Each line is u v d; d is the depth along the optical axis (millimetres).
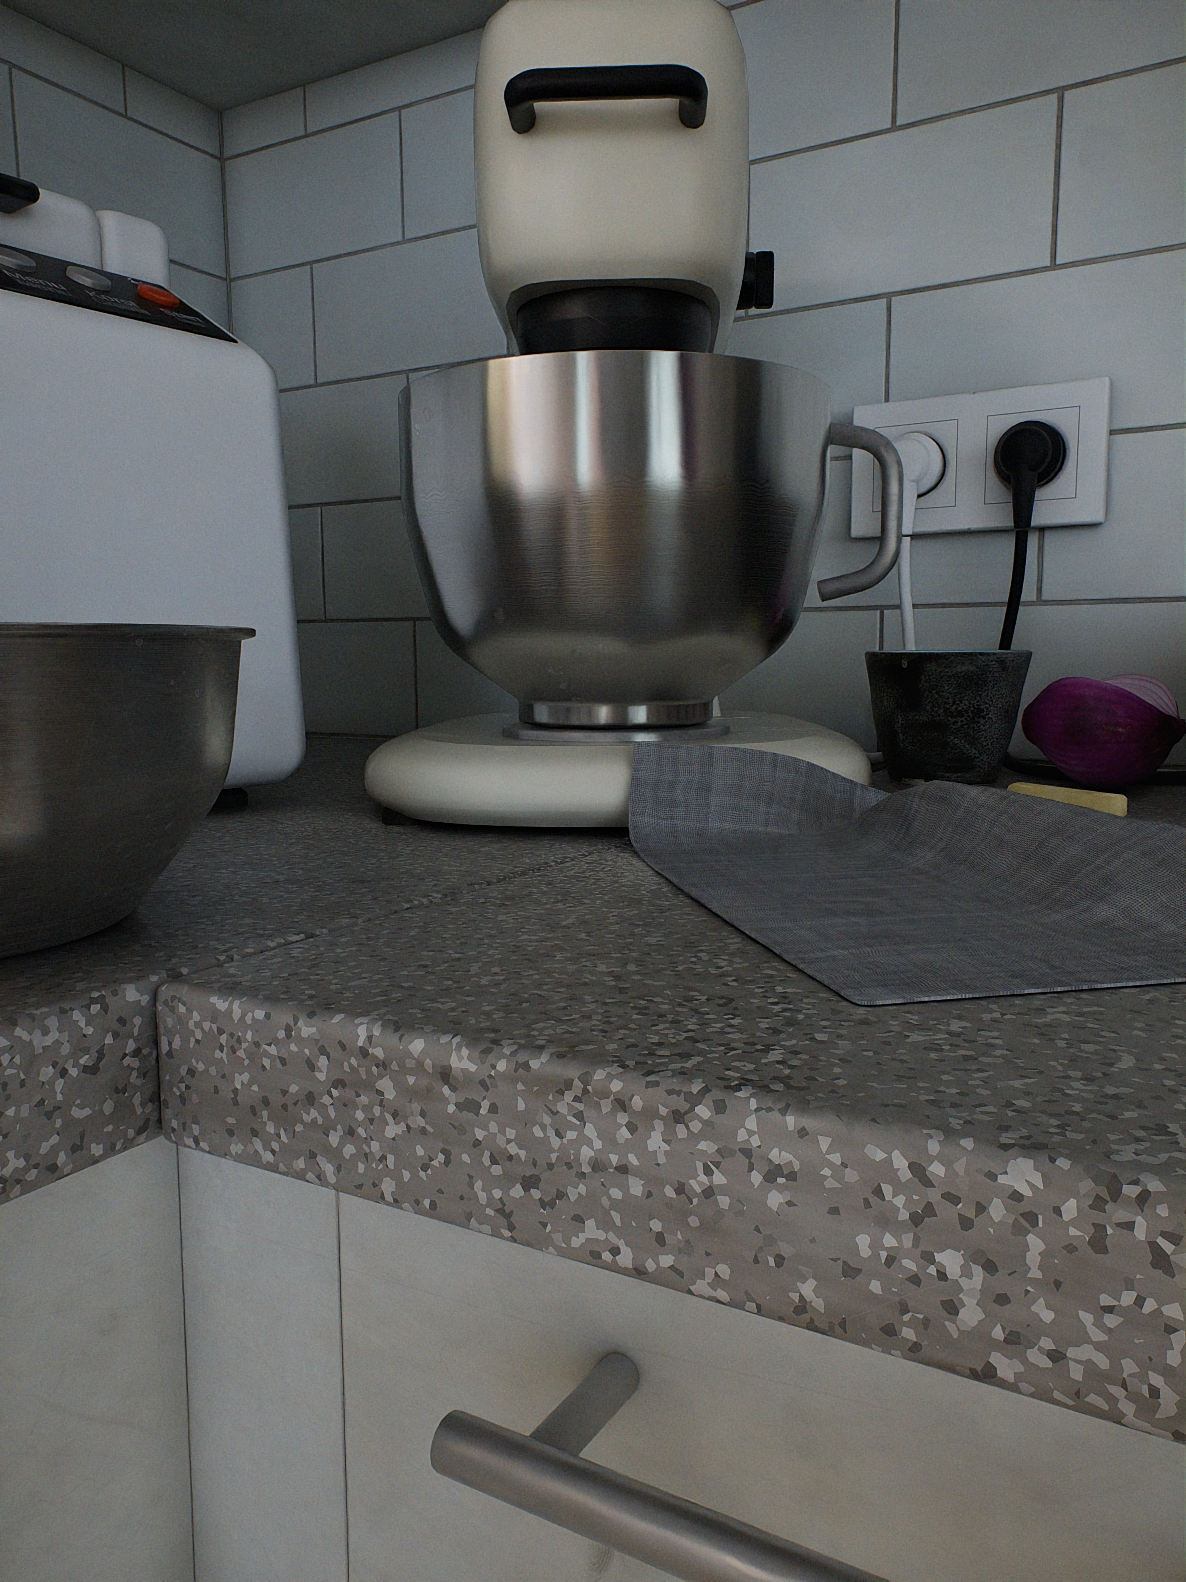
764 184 821
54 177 930
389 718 1037
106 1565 333
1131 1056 227
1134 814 547
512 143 493
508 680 546
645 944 314
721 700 877
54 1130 265
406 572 1011
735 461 484
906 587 761
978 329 761
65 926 308
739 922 331
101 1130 276
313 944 318
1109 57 709
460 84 934
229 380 563
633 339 523
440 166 951
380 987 277
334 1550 330
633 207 492
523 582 495
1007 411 742
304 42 940
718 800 482
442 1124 242
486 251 516
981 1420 231
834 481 817
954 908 347
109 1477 332
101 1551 332
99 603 514
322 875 415
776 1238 206
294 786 686
